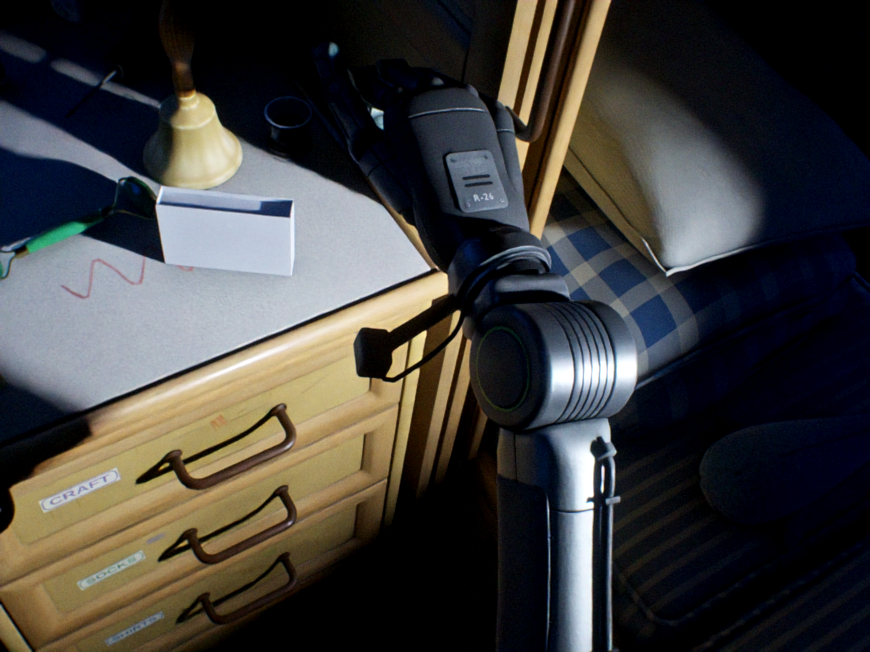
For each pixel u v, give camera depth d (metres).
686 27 1.087
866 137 1.254
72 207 0.777
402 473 1.166
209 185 0.802
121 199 0.787
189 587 1.016
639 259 1.018
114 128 0.836
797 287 1.036
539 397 0.521
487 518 1.180
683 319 0.987
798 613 0.995
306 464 0.950
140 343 0.705
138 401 0.677
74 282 0.732
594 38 0.659
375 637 1.397
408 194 0.605
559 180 1.082
